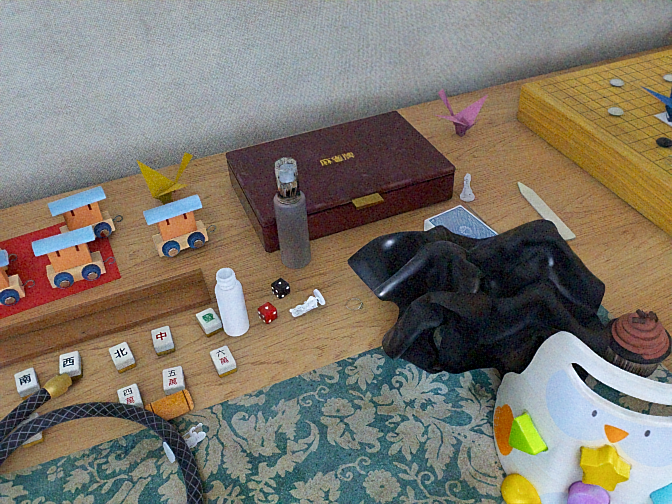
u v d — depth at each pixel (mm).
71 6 787
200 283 740
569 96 944
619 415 432
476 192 871
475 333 610
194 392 630
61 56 818
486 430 580
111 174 950
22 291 737
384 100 1067
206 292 728
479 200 856
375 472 553
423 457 562
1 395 635
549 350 455
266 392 625
